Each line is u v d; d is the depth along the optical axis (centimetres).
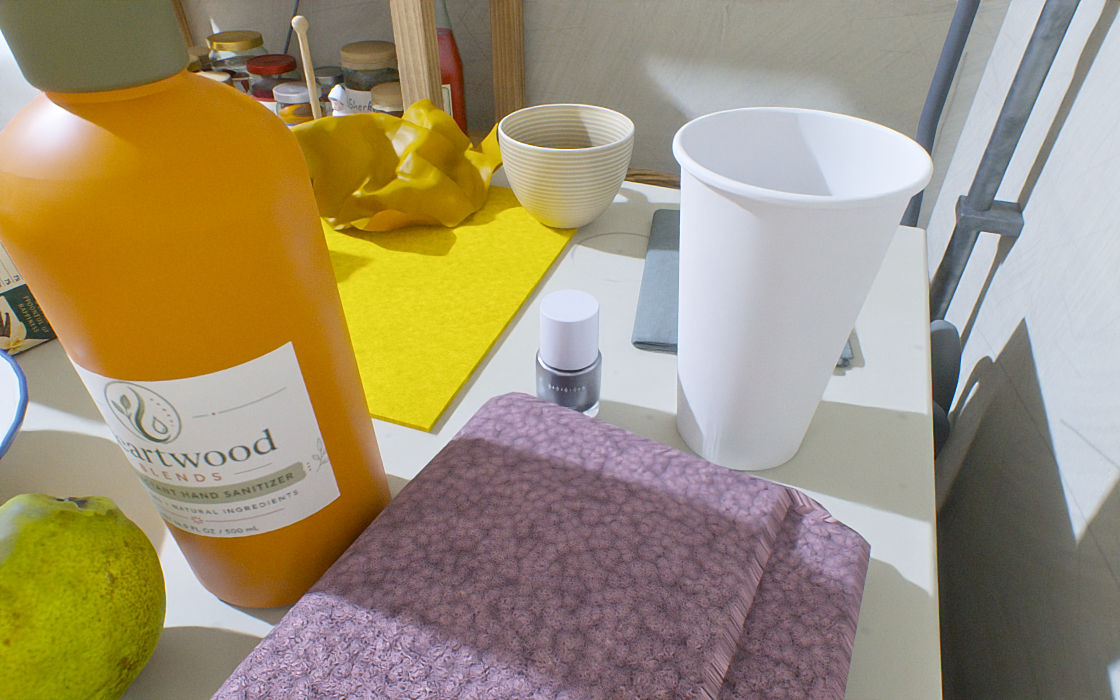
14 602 19.1
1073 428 40.2
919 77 97.3
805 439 33.3
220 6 133.7
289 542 24.2
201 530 23.3
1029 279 54.2
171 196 16.9
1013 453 48.4
